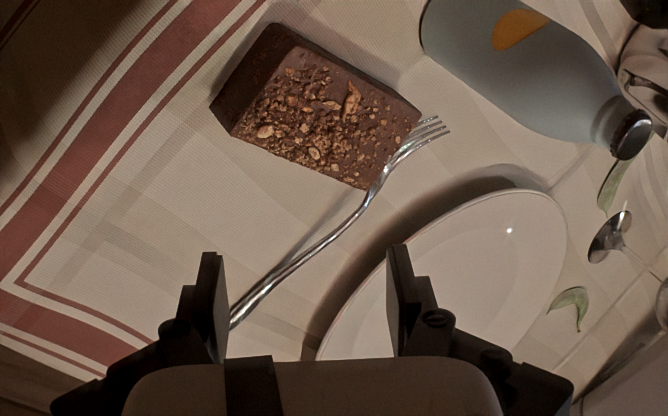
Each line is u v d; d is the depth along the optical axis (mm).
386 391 179
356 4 413
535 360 809
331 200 481
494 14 408
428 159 515
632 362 938
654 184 754
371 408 172
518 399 197
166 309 446
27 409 799
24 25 420
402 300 231
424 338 214
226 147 412
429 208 544
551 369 854
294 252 486
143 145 378
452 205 558
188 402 174
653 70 557
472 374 187
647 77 562
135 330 439
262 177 438
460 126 517
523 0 489
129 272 415
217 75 384
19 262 358
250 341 505
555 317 776
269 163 435
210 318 226
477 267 610
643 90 569
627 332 952
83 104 345
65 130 345
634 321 945
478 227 578
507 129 550
